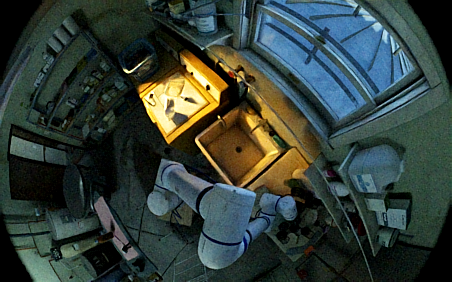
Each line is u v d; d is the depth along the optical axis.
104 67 1.198
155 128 2.143
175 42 1.170
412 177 0.173
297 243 0.937
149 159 2.047
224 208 0.317
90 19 0.582
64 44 0.466
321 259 0.704
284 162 1.096
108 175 2.012
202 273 1.662
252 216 1.023
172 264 1.698
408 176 0.197
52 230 0.634
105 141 2.141
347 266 0.477
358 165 0.371
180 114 1.170
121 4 0.733
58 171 1.502
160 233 1.816
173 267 1.684
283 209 0.695
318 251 0.868
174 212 0.979
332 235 0.901
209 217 0.332
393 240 0.207
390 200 0.290
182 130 1.147
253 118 1.214
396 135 0.234
